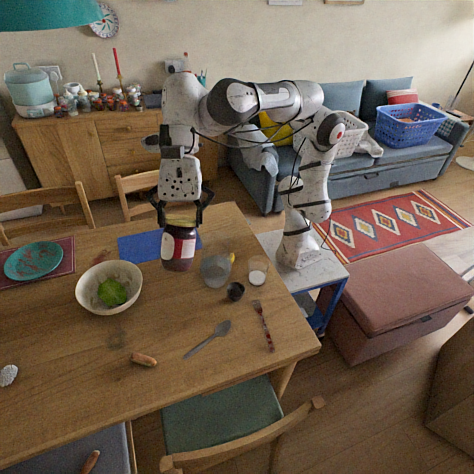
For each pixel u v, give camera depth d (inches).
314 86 34.31
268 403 43.78
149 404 32.49
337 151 97.34
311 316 65.59
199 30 91.69
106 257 47.51
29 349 36.25
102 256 47.58
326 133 36.20
